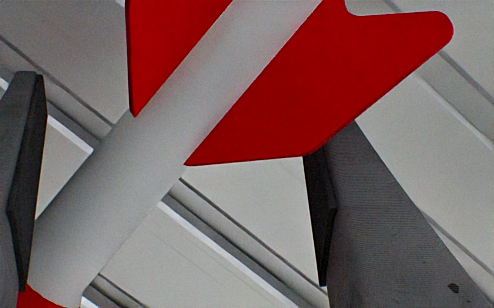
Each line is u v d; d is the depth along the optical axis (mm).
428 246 139
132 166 158
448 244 306
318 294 307
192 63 156
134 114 158
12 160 153
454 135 280
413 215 145
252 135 157
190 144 159
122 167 158
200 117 157
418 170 283
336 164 155
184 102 156
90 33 257
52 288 162
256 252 299
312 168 165
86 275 164
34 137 164
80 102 265
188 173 274
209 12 155
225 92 157
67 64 259
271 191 279
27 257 156
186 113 157
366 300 130
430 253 138
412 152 280
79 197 160
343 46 154
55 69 259
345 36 154
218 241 288
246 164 276
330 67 154
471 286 133
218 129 160
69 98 275
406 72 150
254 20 154
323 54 155
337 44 154
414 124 277
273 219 283
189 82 156
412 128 278
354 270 136
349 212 145
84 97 263
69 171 270
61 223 161
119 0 255
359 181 151
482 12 268
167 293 287
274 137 156
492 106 291
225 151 159
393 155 280
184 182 276
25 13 253
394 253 137
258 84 158
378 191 149
